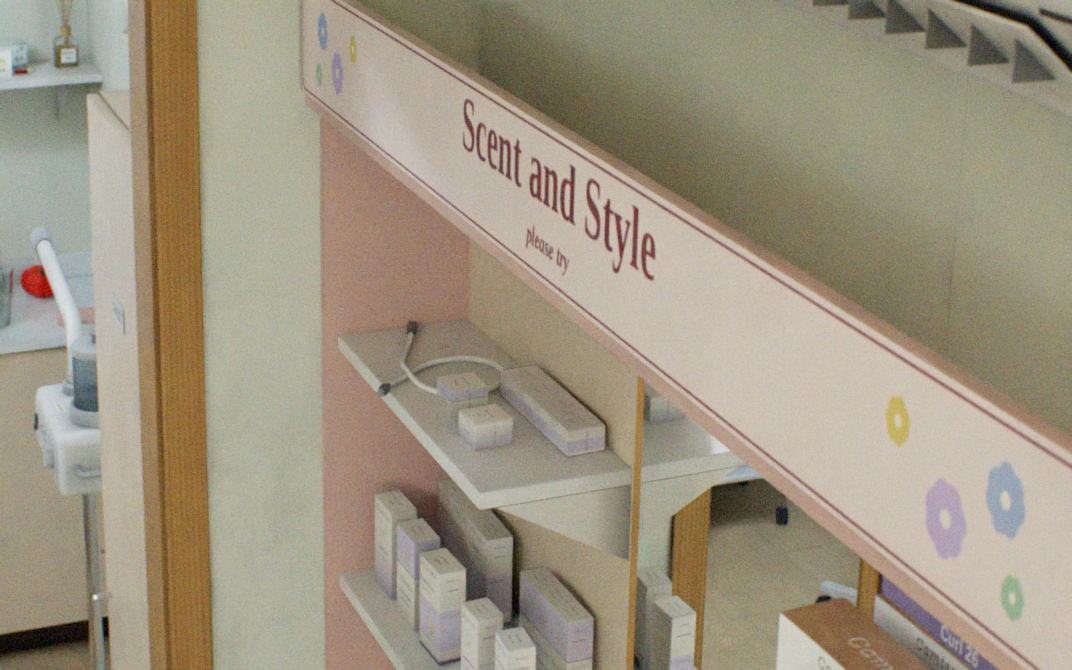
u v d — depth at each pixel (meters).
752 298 1.426
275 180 2.496
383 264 2.570
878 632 1.534
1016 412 1.148
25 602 5.116
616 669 2.288
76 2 5.202
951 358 1.632
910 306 1.683
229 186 2.472
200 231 2.460
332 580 2.660
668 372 1.565
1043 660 1.134
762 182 1.905
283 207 2.510
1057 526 1.112
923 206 1.651
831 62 1.767
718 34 1.961
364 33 2.209
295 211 2.518
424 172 2.061
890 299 1.711
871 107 1.712
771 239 1.898
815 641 1.518
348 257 2.547
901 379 1.252
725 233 1.463
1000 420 1.155
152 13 2.362
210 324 2.509
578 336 2.307
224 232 2.485
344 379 2.590
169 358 2.486
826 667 1.504
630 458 2.202
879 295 1.727
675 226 1.532
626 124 2.177
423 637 2.475
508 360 2.500
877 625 1.545
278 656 2.676
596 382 2.271
